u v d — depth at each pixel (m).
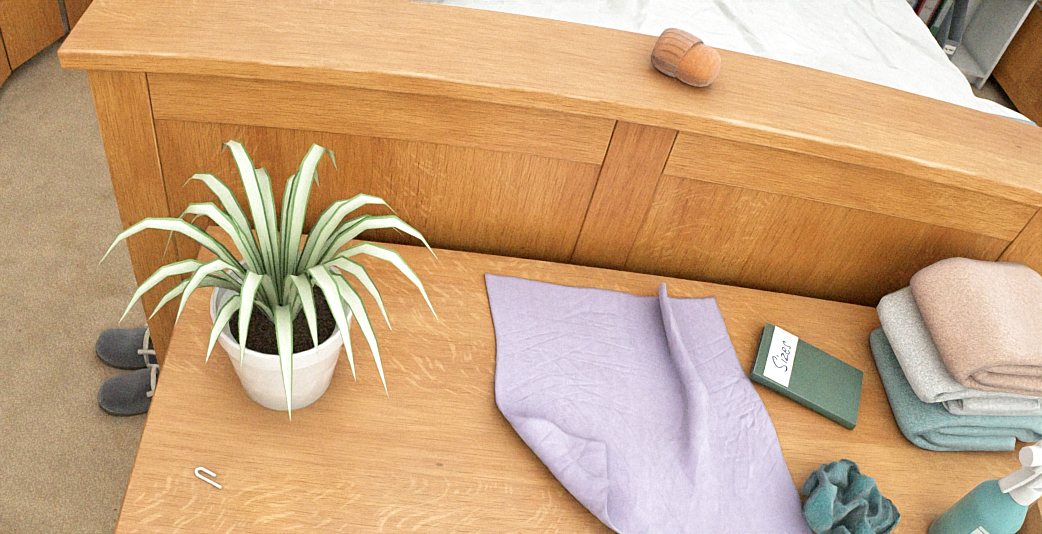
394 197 0.949
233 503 0.753
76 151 2.244
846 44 1.831
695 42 0.786
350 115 0.854
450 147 0.882
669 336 0.890
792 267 0.978
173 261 1.062
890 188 0.851
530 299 0.933
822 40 1.840
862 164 0.801
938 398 0.803
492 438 0.819
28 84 2.439
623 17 1.449
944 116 0.854
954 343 0.771
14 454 1.645
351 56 0.789
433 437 0.814
